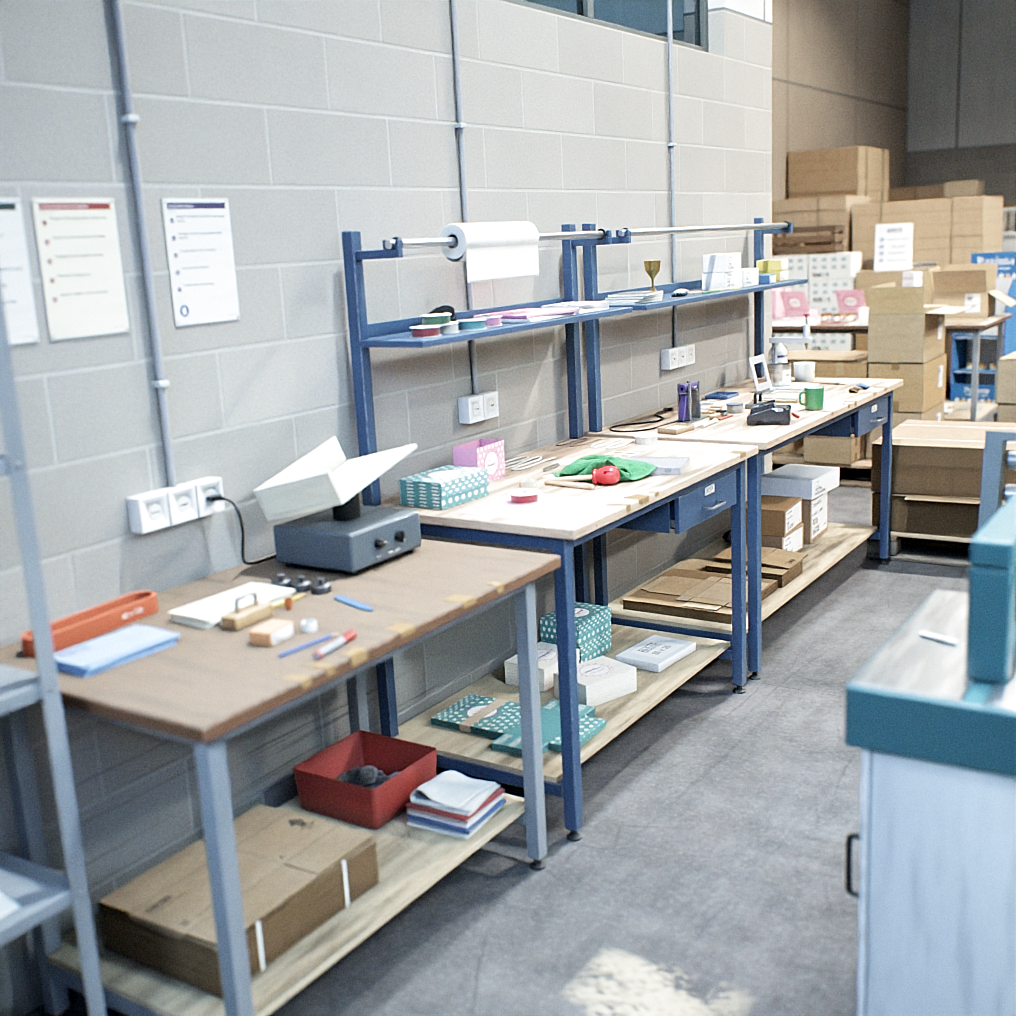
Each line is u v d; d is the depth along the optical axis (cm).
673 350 505.2
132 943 248.5
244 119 295.9
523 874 309.9
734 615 417.3
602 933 281.9
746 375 588.7
